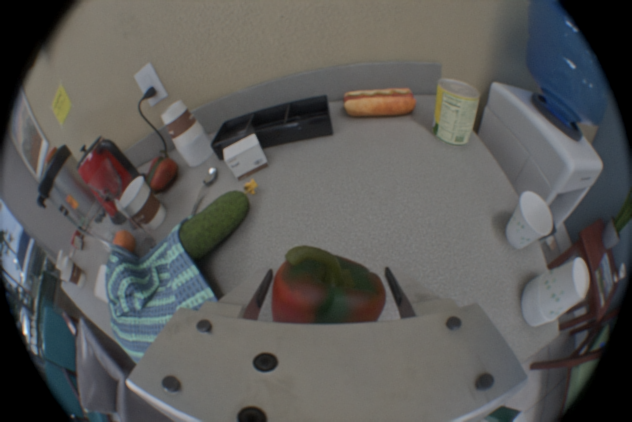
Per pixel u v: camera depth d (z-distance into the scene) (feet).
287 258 0.348
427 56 1.141
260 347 0.179
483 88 1.236
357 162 1.048
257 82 1.398
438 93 0.852
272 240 0.885
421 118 1.183
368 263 0.739
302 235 0.869
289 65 1.298
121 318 0.660
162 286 0.833
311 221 0.899
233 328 0.202
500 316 0.471
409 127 1.145
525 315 0.414
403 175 0.938
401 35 1.038
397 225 0.799
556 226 1.086
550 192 0.709
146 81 1.143
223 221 0.830
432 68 1.170
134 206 0.917
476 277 0.590
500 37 0.743
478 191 0.788
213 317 0.216
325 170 1.061
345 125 1.269
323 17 0.978
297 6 0.901
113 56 0.788
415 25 0.943
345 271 0.471
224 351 0.168
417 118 1.190
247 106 1.510
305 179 1.053
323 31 1.072
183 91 1.350
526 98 0.847
